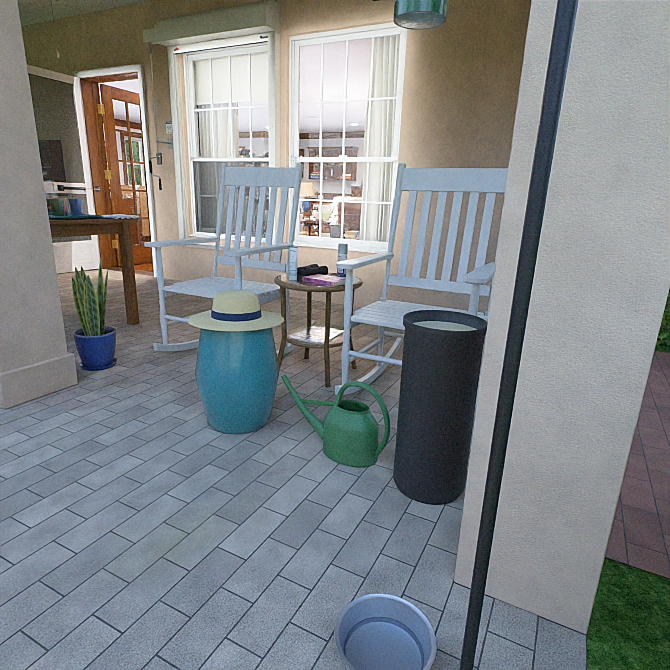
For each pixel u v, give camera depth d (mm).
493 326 987
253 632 1032
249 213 2797
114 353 2547
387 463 1705
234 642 1008
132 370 2496
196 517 1387
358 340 3162
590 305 894
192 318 1833
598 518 982
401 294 3923
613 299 874
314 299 4333
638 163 808
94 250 5470
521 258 498
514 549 1087
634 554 1306
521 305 508
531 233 486
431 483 1453
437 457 1425
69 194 5116
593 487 972
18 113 1891
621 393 905
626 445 923
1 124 1845
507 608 1117
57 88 4834
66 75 4881
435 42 3349
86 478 1556
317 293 4303
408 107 3540
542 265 916
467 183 2220
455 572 1177
